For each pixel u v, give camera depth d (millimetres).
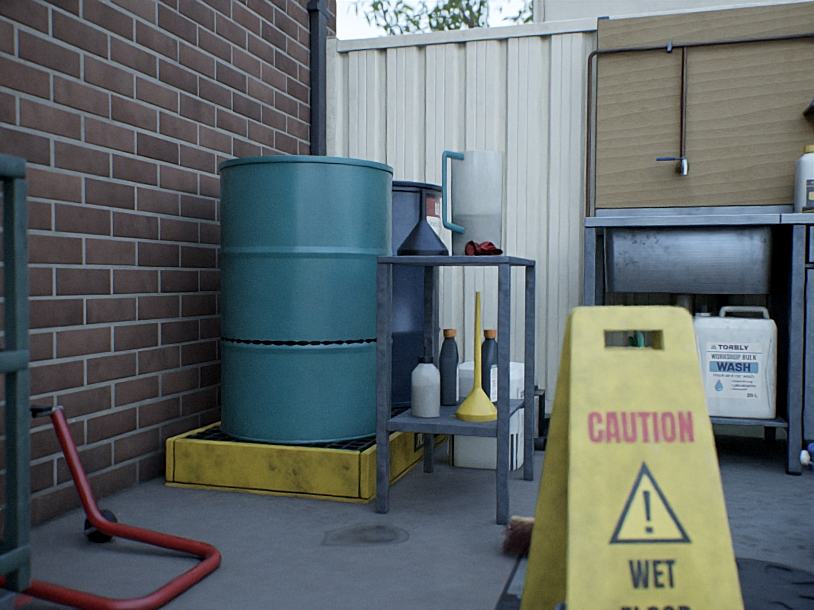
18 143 2020
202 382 2865
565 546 1495
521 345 3638
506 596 1653
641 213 3372
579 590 1234
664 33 3323
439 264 2344
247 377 2477
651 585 1243
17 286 1324
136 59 2476
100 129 2318
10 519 1339
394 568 1805
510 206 3634
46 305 2119
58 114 2154
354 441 2480
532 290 2572
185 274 2750
